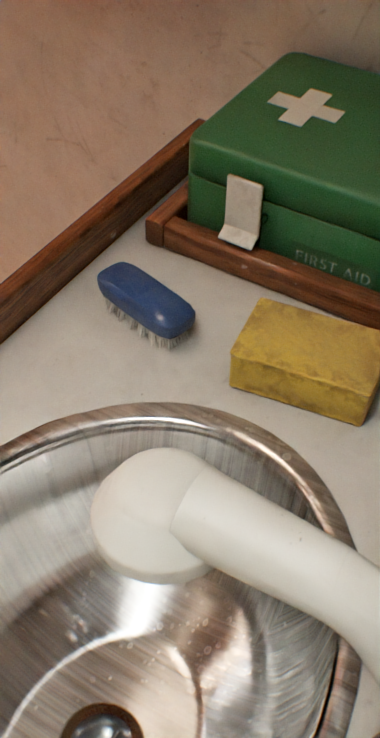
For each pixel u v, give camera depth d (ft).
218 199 2.236
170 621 2.023
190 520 1.047
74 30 2.989
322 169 2.084
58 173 3.455
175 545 1.068
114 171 3.290
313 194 2.074
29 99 3.295
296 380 1.897
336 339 1.959
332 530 1.715
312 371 1.885
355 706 1.471
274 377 1.917
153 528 1.064
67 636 1.992
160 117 3.022
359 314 2.127
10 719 1.870
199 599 2.029
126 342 2.087
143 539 1.068
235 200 2.164
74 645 1.990
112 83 3.042
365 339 1.962
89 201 3.459
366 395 1.845
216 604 2.014
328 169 2.085
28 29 3.092
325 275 2.161
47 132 3.350
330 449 1.870
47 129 3.341
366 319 2.125
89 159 3.320
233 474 1.931
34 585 1.989
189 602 2.032
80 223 2.242
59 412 1.922
